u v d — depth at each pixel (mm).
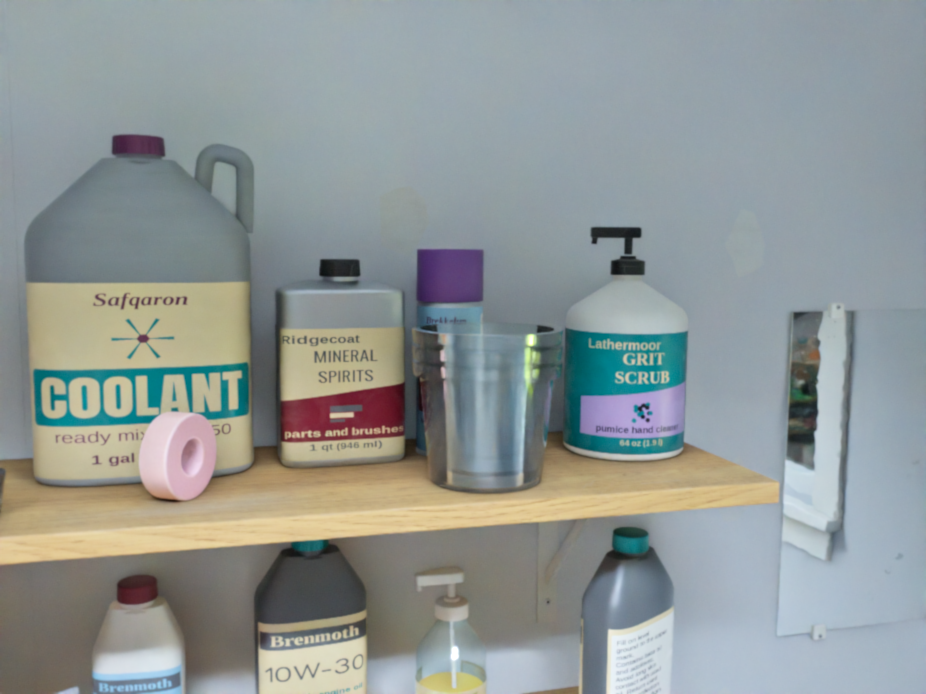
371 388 835
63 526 655
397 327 838
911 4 1072
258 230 897
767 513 1095
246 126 883
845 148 1069
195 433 727
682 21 995
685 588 1075
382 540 966
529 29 949
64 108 837
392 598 977
